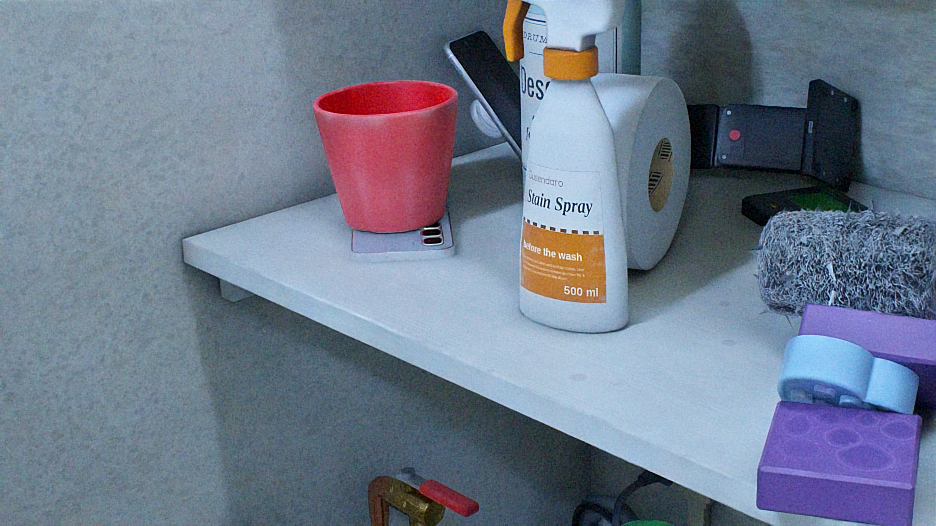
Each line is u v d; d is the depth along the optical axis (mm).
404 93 1187
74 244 1110
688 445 828
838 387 798
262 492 1292
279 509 1310
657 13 1357
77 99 1083
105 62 1091
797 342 806
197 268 1190
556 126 938
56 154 1083
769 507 758
